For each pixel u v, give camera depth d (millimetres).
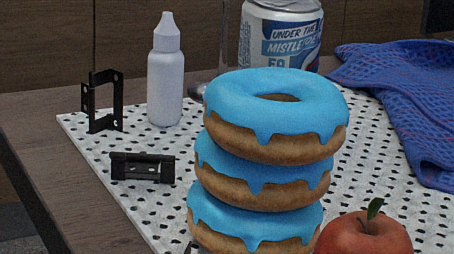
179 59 718
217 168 519
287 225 527
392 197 644
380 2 2225
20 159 669
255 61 686
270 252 526
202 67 2029
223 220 528
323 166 525
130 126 732
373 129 763
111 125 723
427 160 668
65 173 653
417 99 784
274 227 523
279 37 668
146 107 773
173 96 725
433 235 595
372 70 861
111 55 1903
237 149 495
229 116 494
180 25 1962
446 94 828
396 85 805
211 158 525
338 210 619
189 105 785
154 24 1929
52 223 589
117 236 573
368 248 464
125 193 620
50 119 745
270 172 509
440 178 672
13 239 1984
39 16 1793
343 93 841
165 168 633
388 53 907
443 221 615
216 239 532
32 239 1990
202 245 543
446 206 636
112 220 592
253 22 676
